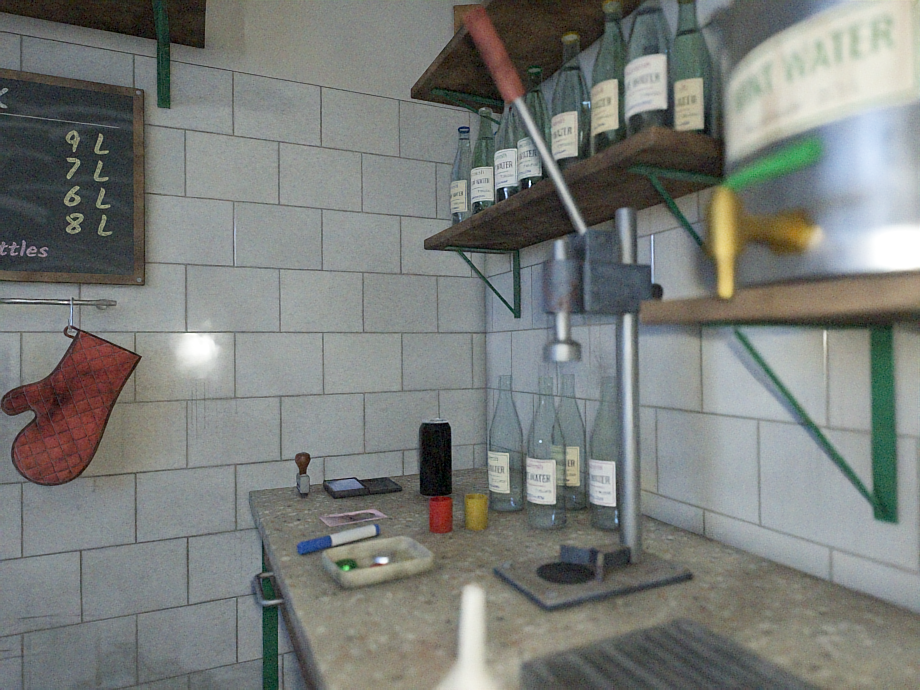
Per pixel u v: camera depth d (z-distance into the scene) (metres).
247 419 1.334
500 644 0.577
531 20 1.068
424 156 1.523
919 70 0.395
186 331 1.286
